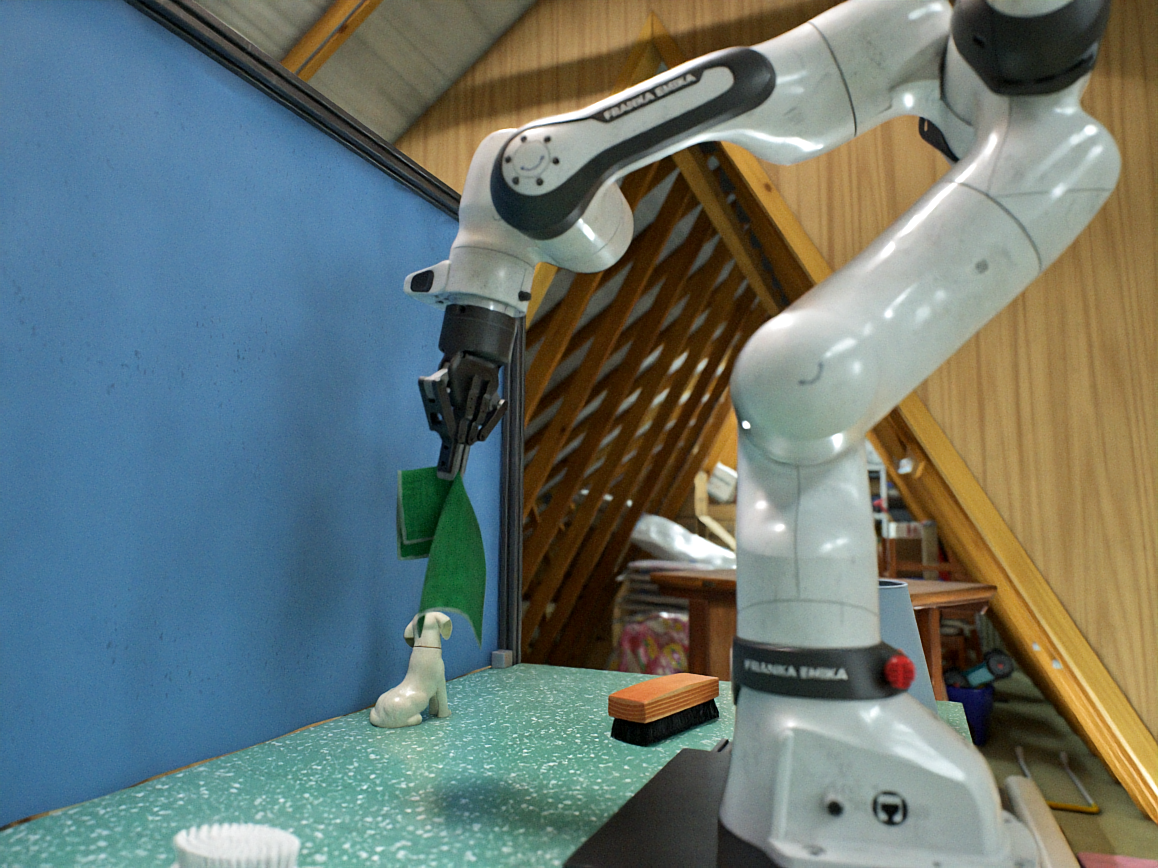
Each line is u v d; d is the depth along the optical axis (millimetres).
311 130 994
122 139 754
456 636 1258
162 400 782
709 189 3071
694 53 2364
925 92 647
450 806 685
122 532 733
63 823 642
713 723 976
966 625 4164
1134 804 2854
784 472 633
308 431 971
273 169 930
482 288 734
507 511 1399
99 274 727
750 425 548
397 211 1163
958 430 1968
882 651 564
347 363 1047
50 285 682
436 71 2625
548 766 800
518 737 907
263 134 919
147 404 762
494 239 740
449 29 2514
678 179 3214
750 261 3913
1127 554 1801
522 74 2601
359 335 1070
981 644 4639
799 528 574
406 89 2618
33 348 666
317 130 1006
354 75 2460
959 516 2673
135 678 740
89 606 704
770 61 636
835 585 557
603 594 5259
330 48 2232
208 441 837
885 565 4652
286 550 923
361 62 2435
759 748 557
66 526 691
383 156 1074
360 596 1045
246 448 876
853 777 525
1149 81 1885
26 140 668
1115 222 1881
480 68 2672
